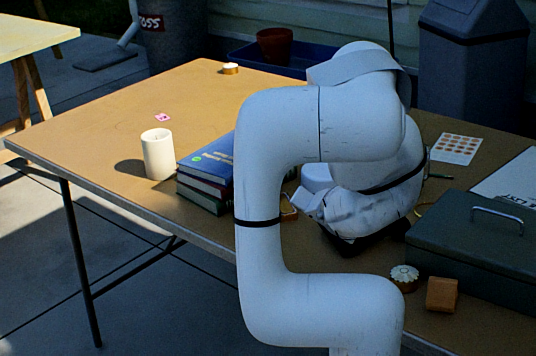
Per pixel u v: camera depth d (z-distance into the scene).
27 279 2.434
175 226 1.317
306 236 1.240
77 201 2.943
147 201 1.398
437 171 1.424
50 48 5.214
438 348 0.958
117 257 2.531
